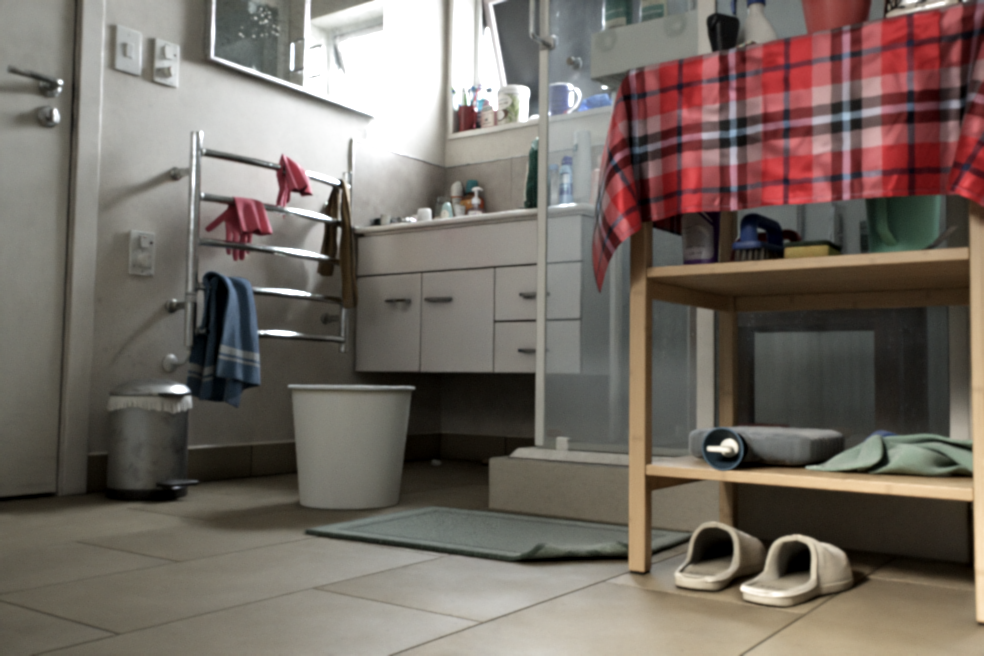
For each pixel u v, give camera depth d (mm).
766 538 1775
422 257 2982
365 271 3122
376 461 2129
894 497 1649
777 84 1360
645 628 1140
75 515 1984
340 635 1091
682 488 1878
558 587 1357
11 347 2213
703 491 1852
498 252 2811
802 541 1350
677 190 1430
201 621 1146
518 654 1025
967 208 1608
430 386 3472
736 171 1396
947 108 1247
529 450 2151
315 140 3023
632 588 1357
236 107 2765
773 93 1362
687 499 1871
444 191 3551
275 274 2872
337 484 2108
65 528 1818
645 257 1480
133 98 2487
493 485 2145
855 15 1337
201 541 1691
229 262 2731
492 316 2810
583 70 3555
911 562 1592
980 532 1187
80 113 2351
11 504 2140
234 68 2741
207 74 2683
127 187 2466
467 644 1061
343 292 2948
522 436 3297
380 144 3277
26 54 2259
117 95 2449
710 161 1411
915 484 1237
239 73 2777
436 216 3358
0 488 2186
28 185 2255
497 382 3374
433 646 1051
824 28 1349
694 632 1126
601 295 2740
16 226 2229
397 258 3043
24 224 2245
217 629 1111
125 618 1157
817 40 1331
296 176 2738
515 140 3388
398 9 3372
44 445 2273
